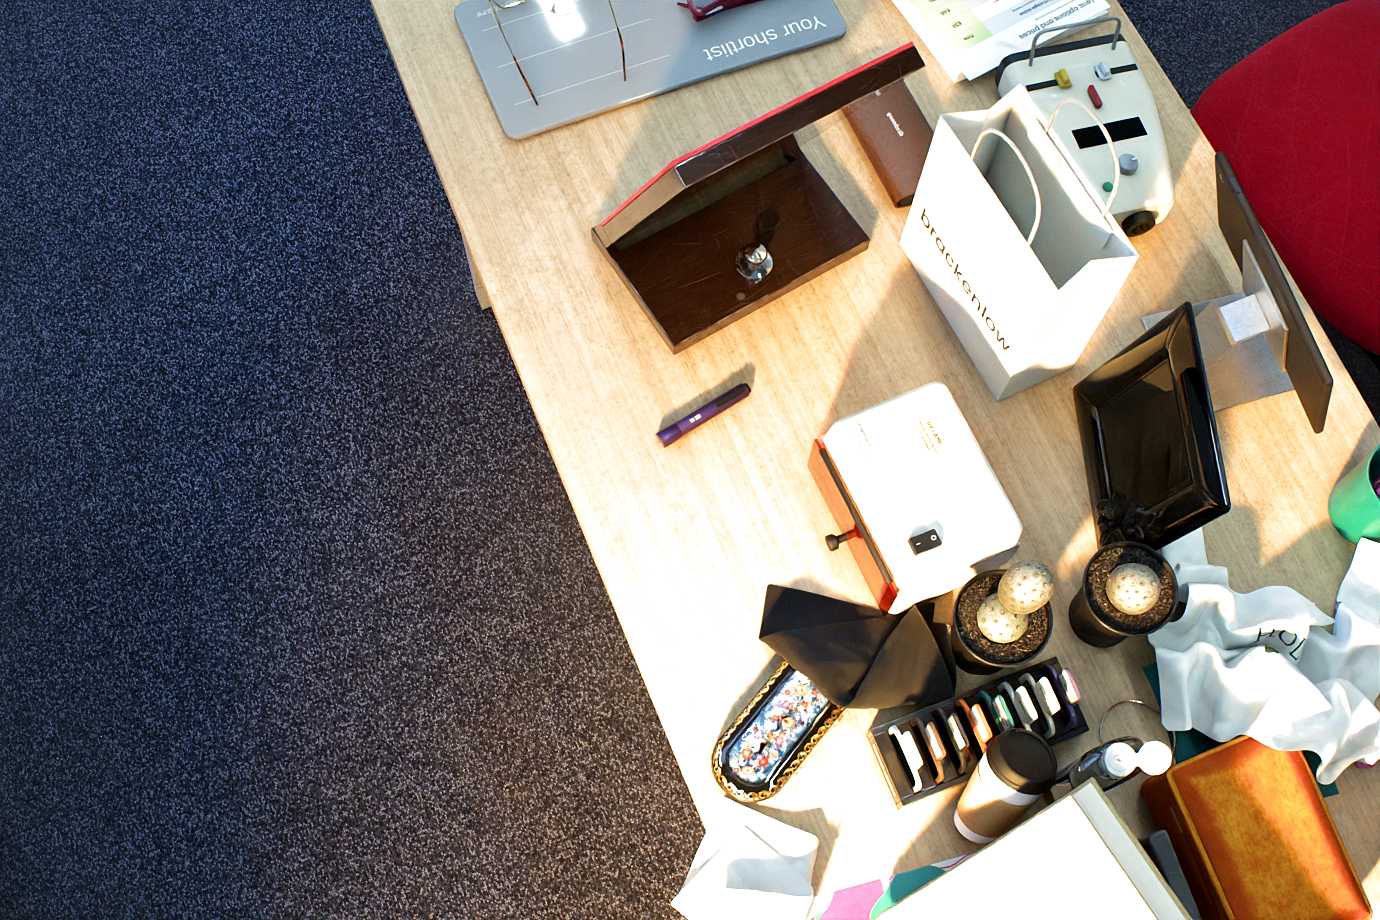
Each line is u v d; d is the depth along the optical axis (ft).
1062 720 4.315
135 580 7.061
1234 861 3.943
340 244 7.690
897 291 4.908
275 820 6.664
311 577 7.066
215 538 7.134
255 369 7.444
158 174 7.855
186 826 6.651
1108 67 4.936
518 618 6.995
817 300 4.897
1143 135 4.890
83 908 6.514
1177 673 4.240
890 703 4.347
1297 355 4.301
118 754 6.765
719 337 4.851
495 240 4.979
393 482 7.231
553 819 6.670
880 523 4.252
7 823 6.646
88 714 6.831
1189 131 5.137
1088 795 3.823
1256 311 4.547
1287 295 4.138
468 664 6.919
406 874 6.583
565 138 5.118
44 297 7.601
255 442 7.307
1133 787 4.337
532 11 5.272
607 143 5.110
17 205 7.802
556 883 6.570
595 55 5.201
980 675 4.461
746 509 4.647
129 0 8.281
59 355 7.482
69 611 7.006
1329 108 6.240
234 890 6.552
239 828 6.650
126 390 7.409
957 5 5.254
